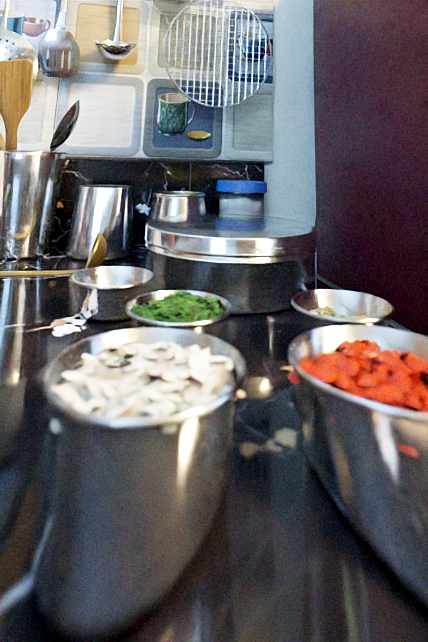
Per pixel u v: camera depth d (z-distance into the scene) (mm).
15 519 188
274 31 876
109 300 362
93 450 158
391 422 170
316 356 233
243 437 218
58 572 159
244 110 825
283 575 168
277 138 834
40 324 355
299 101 858
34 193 597
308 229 474
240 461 203
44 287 460
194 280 406
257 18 829
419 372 221
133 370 204
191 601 163
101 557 156
